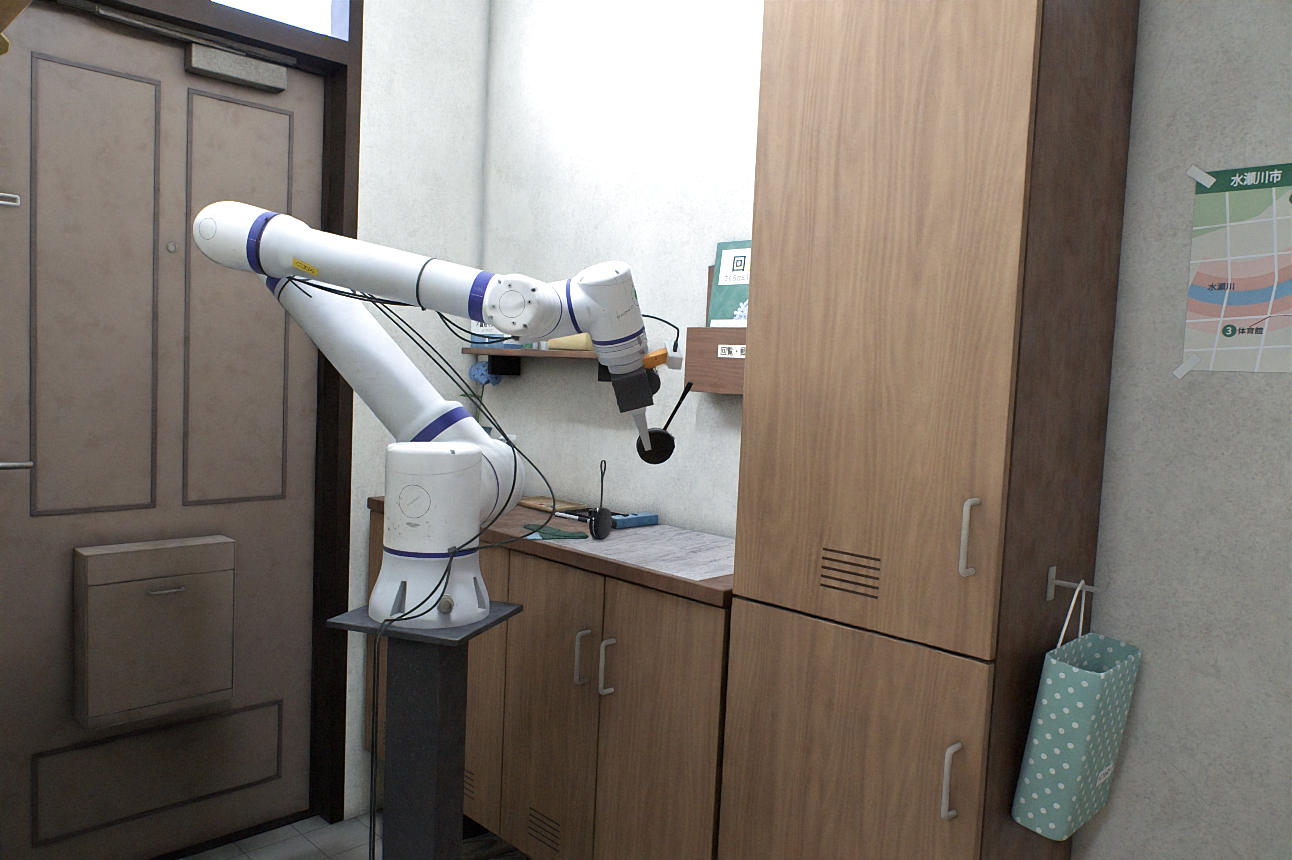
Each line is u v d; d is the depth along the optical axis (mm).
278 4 2474
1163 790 1540
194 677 2375
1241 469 1454
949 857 1378
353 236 2571
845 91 1482
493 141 2821
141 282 2301
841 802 1510
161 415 2360
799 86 1544
